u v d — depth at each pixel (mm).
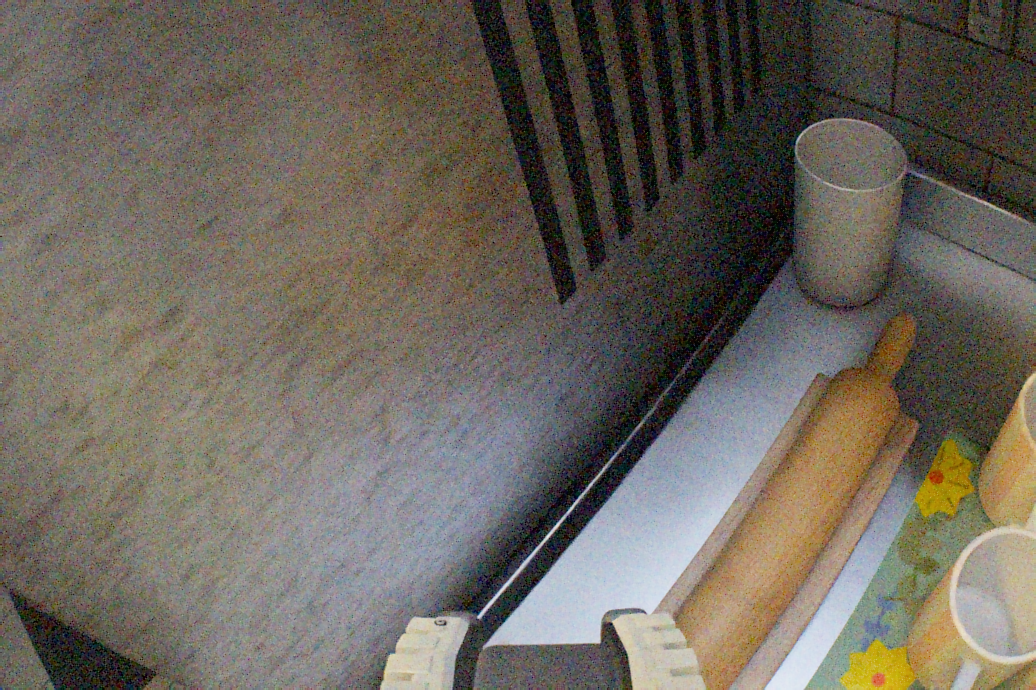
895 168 517
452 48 294
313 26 242
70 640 1566
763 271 685
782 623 420
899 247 602
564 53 347
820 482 429
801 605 423
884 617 420
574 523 588
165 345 251
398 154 299
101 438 243
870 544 454
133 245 226
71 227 205
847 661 410
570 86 361
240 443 297
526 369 439
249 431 299
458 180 331
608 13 358
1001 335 519
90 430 238
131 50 195
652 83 415
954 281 564
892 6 487
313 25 241
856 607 430
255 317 278
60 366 220
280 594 354
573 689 103
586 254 436
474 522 468
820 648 422
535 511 526
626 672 171
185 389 266
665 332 566
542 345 441
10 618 1651
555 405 483
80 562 253
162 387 257
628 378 549
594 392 517
